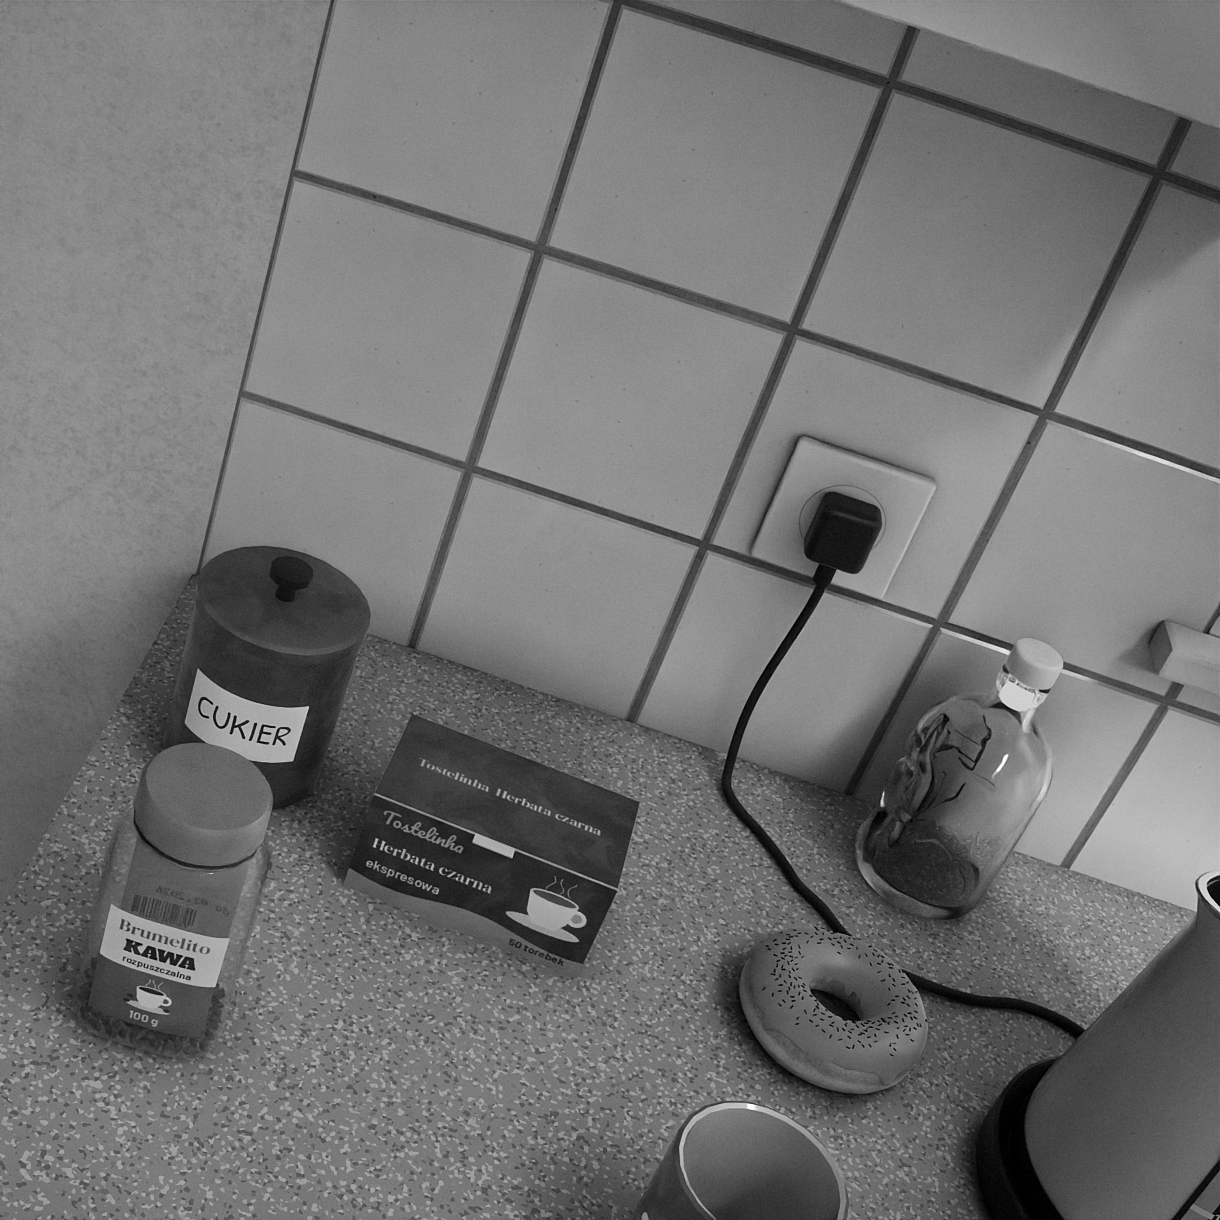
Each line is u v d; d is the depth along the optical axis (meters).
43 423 1.145
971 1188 0.854
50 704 1.263
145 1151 0.786
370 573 1.129
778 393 0.990
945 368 0.954
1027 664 0.950
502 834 0.908
